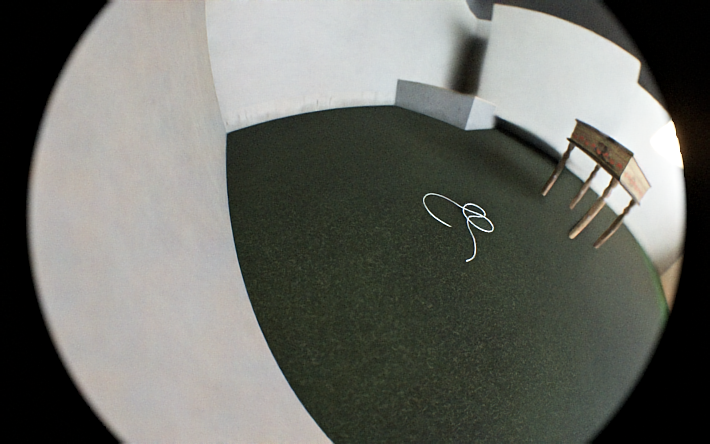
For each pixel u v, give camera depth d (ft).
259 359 0.755
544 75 3.662
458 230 1.988
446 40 6.827
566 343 0.719
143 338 0.166
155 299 0.294
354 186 2.526
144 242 0.341
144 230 0.357
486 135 6.280
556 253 1.664
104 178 0.168
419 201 2.354
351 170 2.852
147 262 0.325
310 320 1.224
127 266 0.222
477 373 0.843
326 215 2.079
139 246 0.307
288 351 1.020
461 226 2.040
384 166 3.011
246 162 3.063
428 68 7.903
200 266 0.734
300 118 5.509
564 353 0.649
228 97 4.080
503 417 0.464
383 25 4.890
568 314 0.956
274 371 0.805
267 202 2.207
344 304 1.344
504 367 0.815
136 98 0.289
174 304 0.381
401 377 0.912
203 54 1.899
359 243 1.809
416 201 2.350
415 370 0.945
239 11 2.188
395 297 1.400
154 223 0.435
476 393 0.715
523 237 1.917
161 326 0.260
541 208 2.509
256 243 1.723
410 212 2.183
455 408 0.662
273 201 2.225
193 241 0.766
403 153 3.493
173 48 0.557
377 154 3.362
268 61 4.050
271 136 4.142
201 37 1.568
